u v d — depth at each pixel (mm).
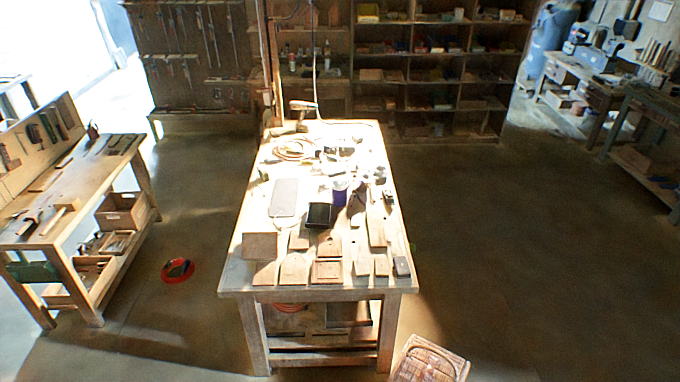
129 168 4239
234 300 2781
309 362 2281
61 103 2769
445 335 2553
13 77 4082
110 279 2719
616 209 3669
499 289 2872
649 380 2308
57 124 2734
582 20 5521
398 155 4492
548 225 3474
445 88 4709
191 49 4336
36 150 2539
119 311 2699
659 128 4199
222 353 2442
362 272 1838
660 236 3358
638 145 4131
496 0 4145
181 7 4080
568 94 5590
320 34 4302
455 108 4422
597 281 2938
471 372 2345
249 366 2372
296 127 3062
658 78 4259
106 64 6657
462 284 2910
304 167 2657
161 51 4338
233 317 2662
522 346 2489
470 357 2426
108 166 2659
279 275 1853
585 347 2485
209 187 3945
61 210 2196
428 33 4323
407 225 3467
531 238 3332
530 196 3837
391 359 2245
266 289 1783
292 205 2297
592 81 4436
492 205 3714
